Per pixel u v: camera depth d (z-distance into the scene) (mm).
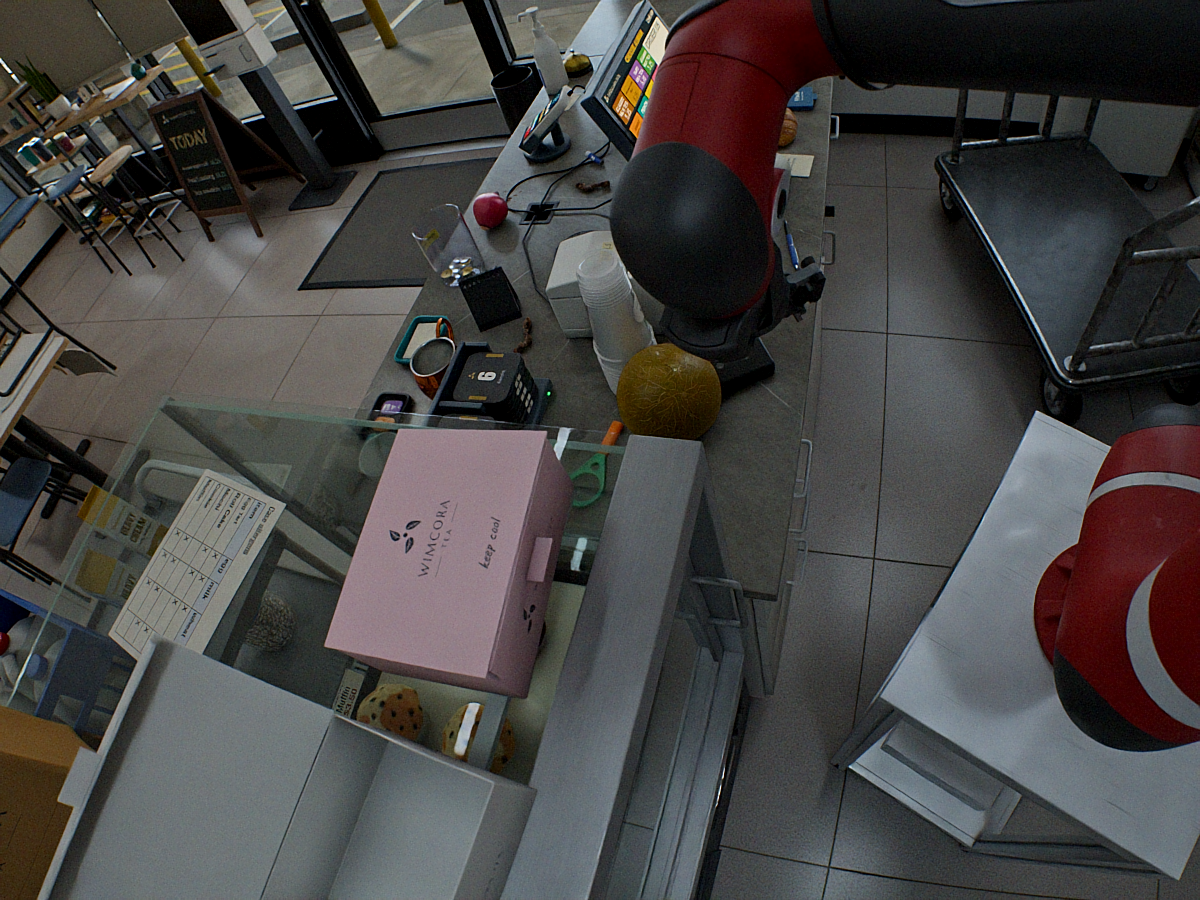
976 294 2093
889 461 1861
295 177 3693
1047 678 663
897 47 287
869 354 2073
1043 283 1706
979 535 777
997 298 2063
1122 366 1504
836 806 1418
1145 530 385
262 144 3375
